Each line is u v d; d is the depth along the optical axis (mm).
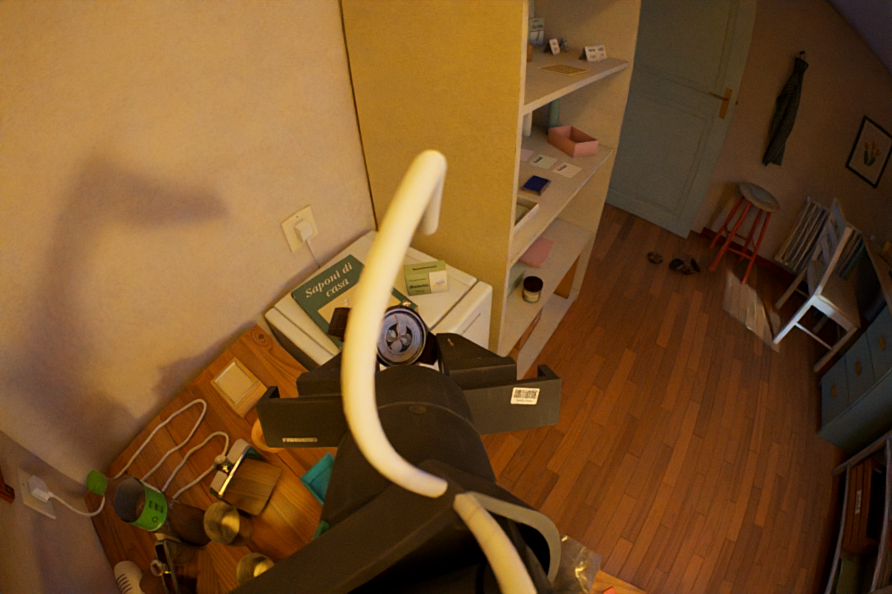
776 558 876
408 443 99
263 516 458
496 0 405
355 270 794
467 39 478
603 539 1113
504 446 1403
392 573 77
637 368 1611
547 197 1004
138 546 379
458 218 768
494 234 734
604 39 984
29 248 280
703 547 1012
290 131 636
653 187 2219
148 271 503
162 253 517
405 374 149
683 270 2025
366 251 870
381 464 52
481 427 172
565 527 1163
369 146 784
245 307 736
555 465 1335
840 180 1308
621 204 2472
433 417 117
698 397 1474
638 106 1926
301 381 167
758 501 1081
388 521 65
